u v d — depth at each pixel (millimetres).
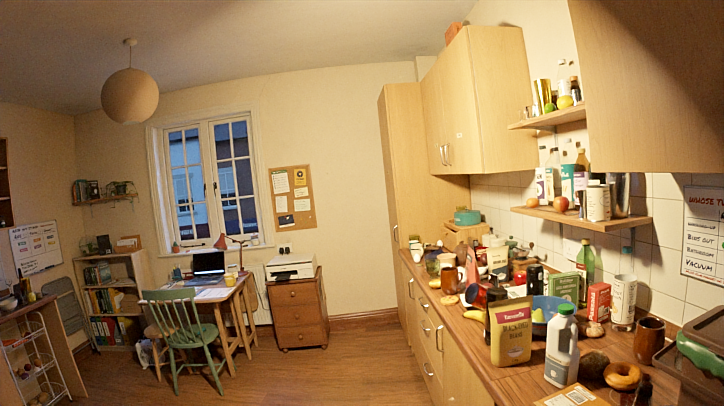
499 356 872
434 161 2332
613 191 916
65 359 1858
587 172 1095
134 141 2844
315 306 2744
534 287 1164
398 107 2452
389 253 3197
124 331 2707
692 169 460
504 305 891
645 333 708
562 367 715
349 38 2370
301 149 3030
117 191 2721
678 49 440
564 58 1201
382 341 2899
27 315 1793
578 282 1121
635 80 564
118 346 2705
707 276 661
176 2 1432
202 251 2980
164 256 2939
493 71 1470
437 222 2559
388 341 2888
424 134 2490
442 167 2150
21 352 1758
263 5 1685
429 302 1638
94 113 2760
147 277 2861
